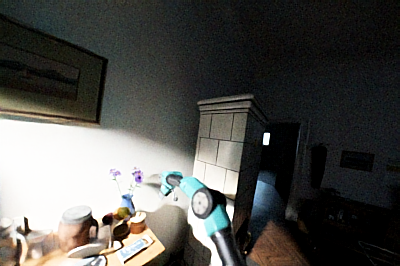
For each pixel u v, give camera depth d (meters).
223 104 0.945
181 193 1.254
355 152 1.668
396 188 1.358
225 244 0.305
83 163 0.607
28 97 0.418
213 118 1.036
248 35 1.620
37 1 0.390
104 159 0.684
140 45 0.753
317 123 2.022
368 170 1.558
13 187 0.416
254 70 2.410
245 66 2.194
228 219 0.353
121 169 0.766
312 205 1.873
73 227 0.438
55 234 0.504
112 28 0.618
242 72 2.145
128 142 0.782
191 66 1.140
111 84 0.663
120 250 0.484
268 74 2.485
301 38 1.504
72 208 0.494
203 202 0.382
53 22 0.440
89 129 0.612
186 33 1.035
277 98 2.473
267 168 7.242
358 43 1.348
